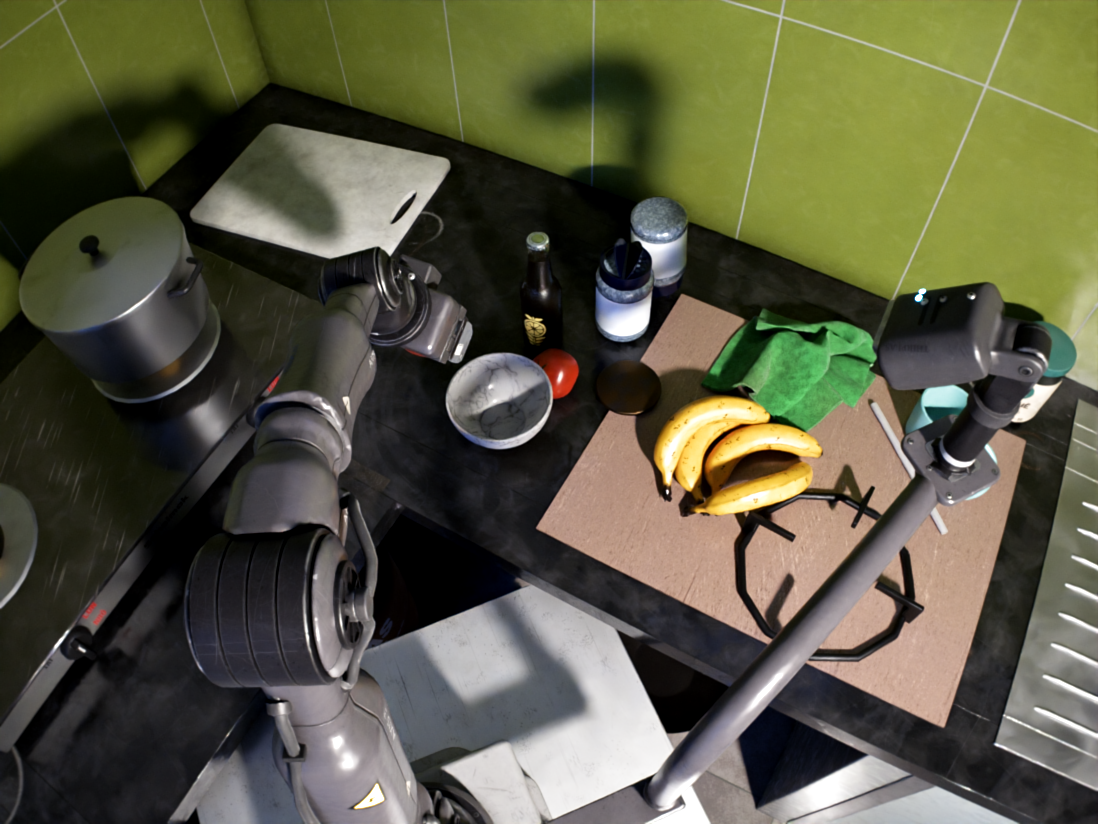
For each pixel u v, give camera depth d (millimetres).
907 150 929
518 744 885
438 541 1839
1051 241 908
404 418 1045
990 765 782
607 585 915
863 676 842
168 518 923
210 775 826
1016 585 891
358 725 400
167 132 1307
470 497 981
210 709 844
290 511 354
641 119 1114
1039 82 769
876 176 983
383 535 994
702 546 934
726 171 1109
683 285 1154
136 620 902
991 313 458
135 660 875
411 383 1075
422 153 1316
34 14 975
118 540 870
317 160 1319
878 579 902
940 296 477
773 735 1579
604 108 1132
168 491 903
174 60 1247
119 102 1187
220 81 1362
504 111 1238
